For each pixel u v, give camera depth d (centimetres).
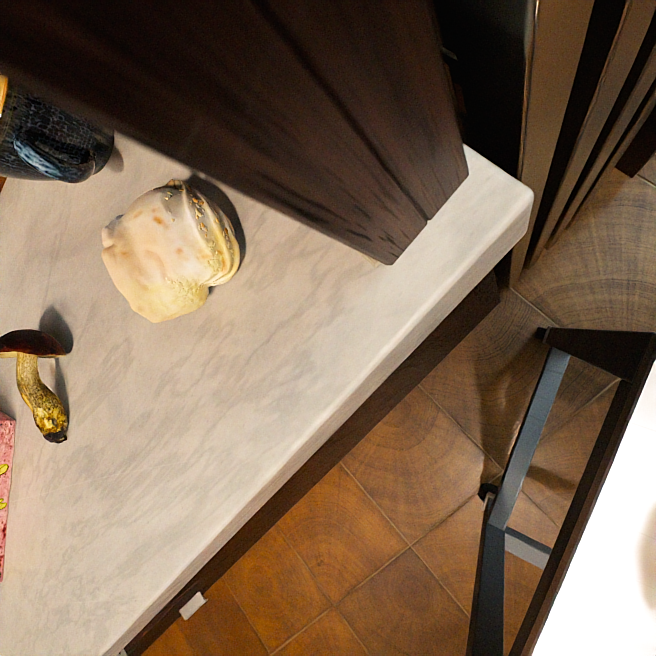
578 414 78.2
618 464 21.5
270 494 19.6
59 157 17.1
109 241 13.1
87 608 20.9
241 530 45.9
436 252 12.2
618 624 21.4
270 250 15.1
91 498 20.7
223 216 14.5
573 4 10.4
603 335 32.5
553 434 80.3
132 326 19.0
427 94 7.0
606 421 25.1
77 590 21.4
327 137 6.0
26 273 23.7
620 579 21.4
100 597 20.4
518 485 65.2
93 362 20.5
